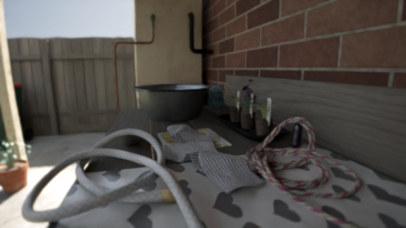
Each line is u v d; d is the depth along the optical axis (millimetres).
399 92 297
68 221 214
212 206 253
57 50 2827
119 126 630
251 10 805
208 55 1403
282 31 630
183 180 317
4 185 1419
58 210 207
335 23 439
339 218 220
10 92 1645
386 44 337
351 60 409
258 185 301
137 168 354
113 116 3275
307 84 501
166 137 526
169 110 661
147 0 1177
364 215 222
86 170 341
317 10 486
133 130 425
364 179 302
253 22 798
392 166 311
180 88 898
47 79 2786
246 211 242
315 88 476
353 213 227
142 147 459
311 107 493
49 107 2867
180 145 450
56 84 2924
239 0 899
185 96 653
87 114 3106
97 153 357
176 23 1257
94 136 2960
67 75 2949
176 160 383
